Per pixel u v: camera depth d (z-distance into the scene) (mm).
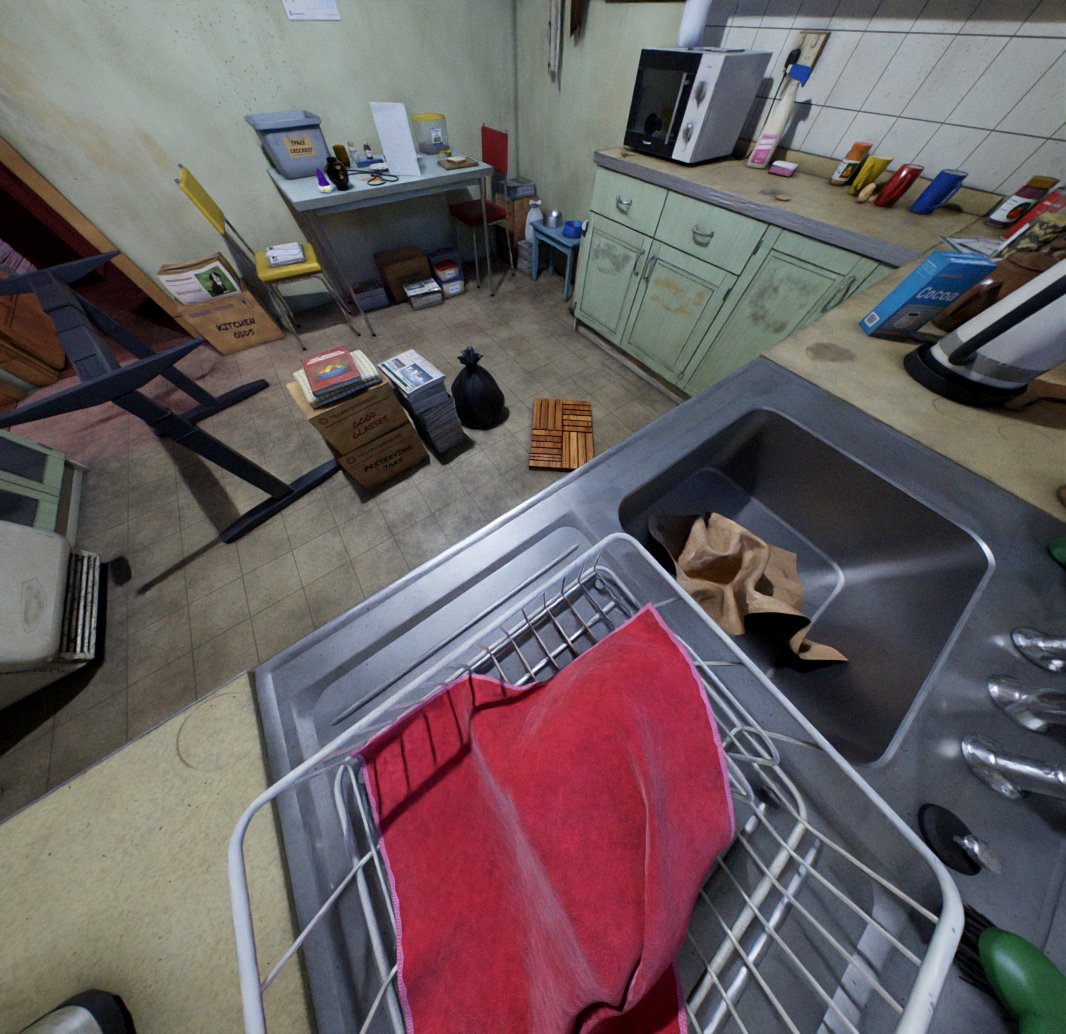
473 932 198
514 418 1712
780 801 239
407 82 1798
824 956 206
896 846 230
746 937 210
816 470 481
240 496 1422
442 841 220
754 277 1144
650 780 169
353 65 1646
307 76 1588
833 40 1024
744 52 1055
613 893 158
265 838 228
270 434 1631
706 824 172
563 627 316
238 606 1160
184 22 1316
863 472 432
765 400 496
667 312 1502
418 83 1825
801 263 1019
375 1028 188
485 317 2276
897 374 533
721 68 1025
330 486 1456
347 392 1065
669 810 171
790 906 216
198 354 2001
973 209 969
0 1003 189
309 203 1448
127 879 217
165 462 1524
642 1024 179
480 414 1549
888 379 526
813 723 329
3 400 1713
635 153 1367
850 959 163
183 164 1564
